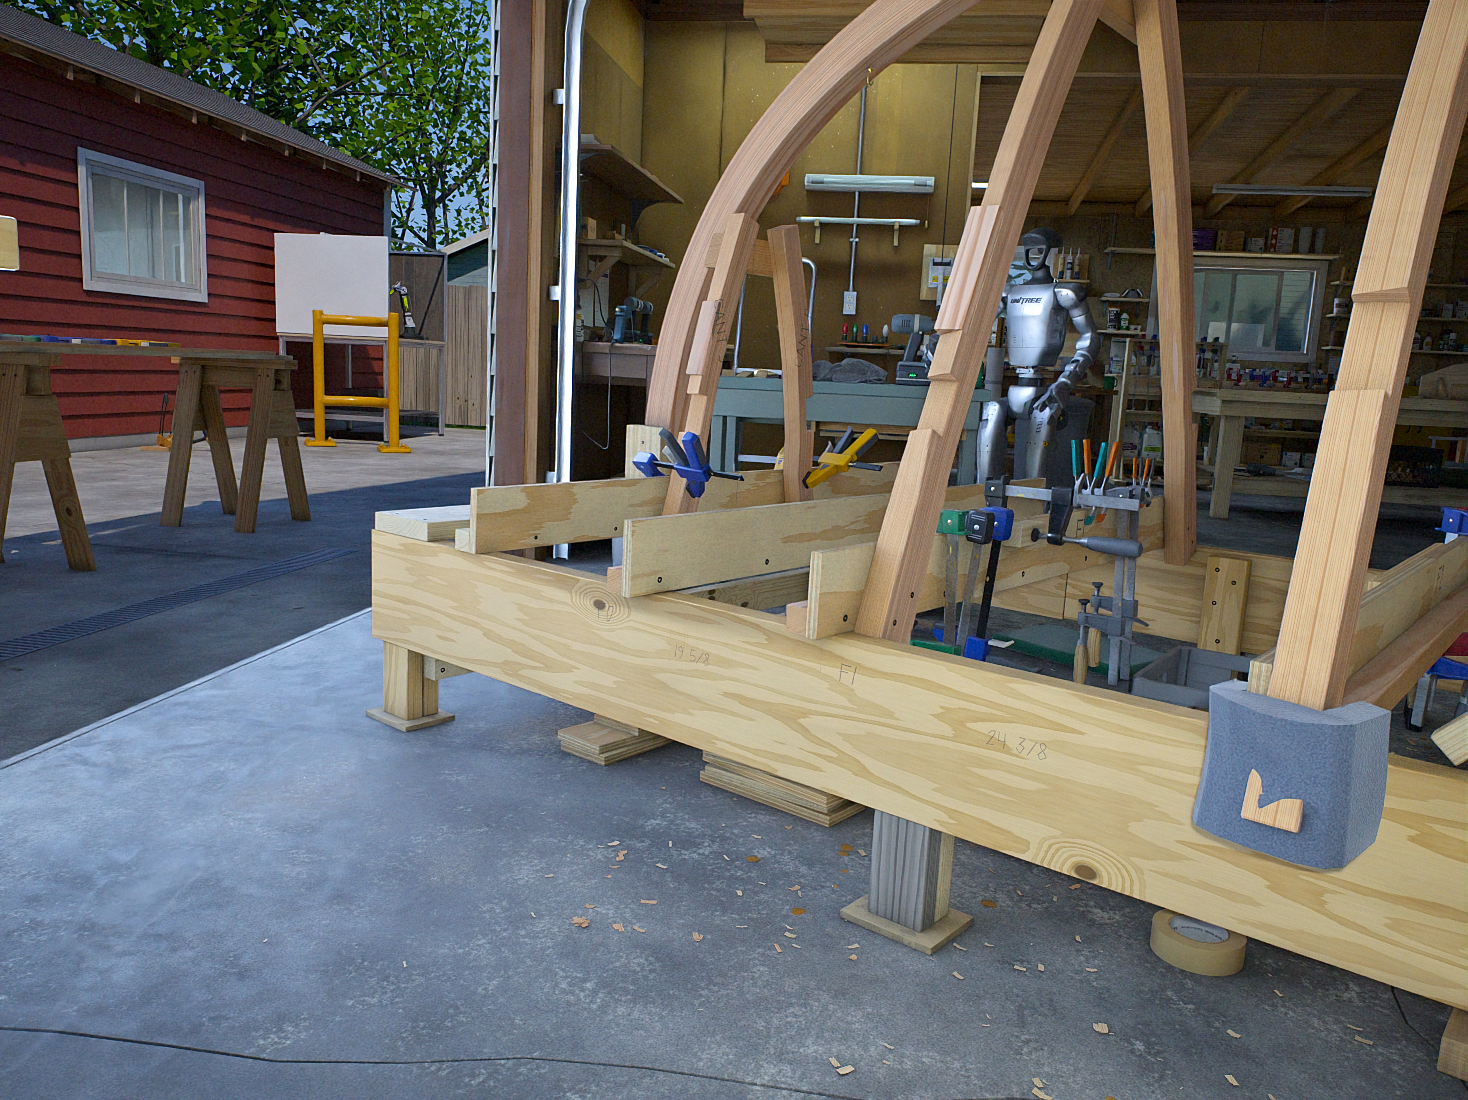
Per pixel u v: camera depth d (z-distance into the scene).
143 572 3.721
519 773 2.086
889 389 3.497
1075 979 1.459
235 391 9.184
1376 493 1.040
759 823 1.911
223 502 5.062
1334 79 4.917
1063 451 7.001
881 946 1.519
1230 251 9.942
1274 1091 1.245
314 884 1.615
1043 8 3.814
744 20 5.276
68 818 1.795
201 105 8.333
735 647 1.701
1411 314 1.046
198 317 8.637
